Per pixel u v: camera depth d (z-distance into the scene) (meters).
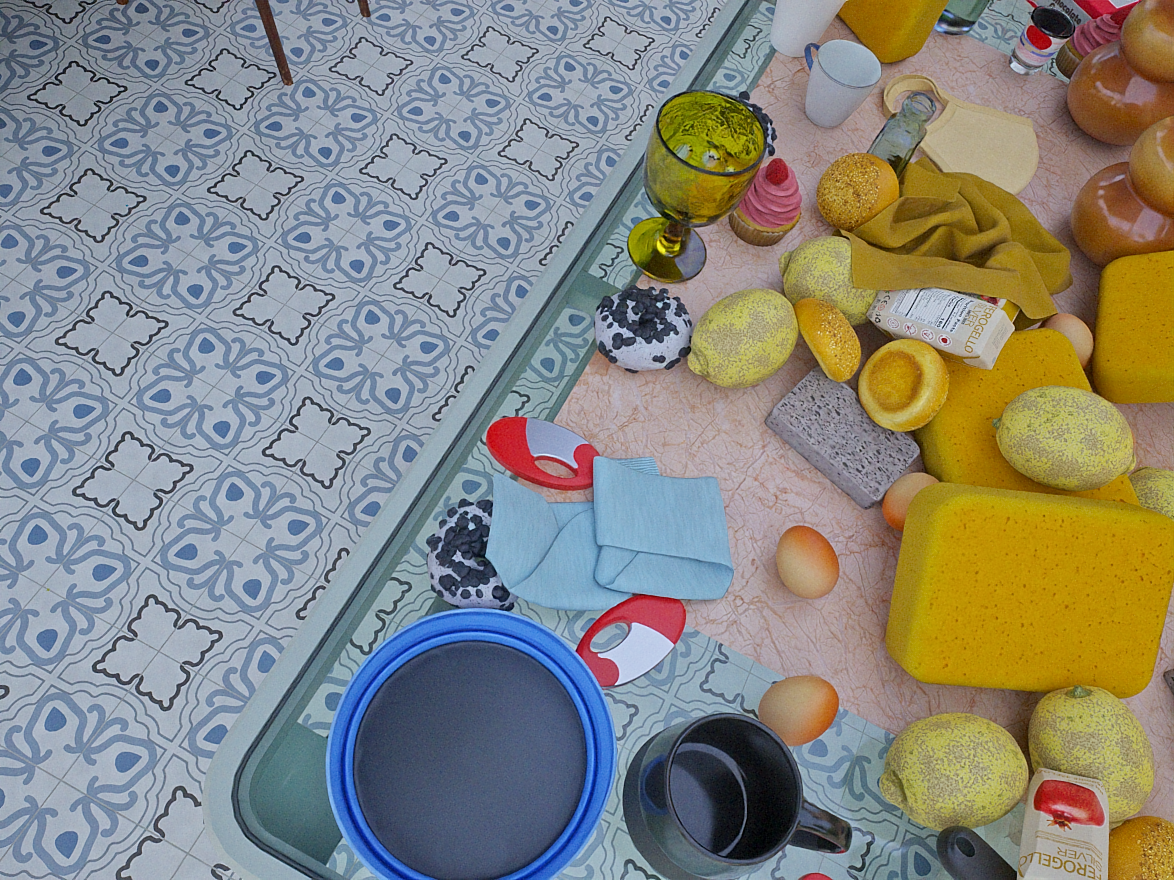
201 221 1.698
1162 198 0.818
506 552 0.630
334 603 0.636
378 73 1.944
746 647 0.673
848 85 0.881
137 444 1.481
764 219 0.823
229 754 0.582
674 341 0.751
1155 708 0.707
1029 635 0.647
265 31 1.792
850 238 0.787
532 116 1.962
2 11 1.847
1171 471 0.743
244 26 1.941
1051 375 0.754
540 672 0.638
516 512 0.653
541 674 0.637
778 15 0.956
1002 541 0.632
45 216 1.647
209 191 1.732
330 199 1.771
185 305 1.612
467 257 1.763
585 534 0.688
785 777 0.564
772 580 0.702
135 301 1.599
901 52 0.980
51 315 1.560
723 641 0.673
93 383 1.516
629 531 0.684
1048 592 0.643
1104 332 0.818
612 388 0.756
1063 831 0.558
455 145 1.888
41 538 1.389
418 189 1.819
